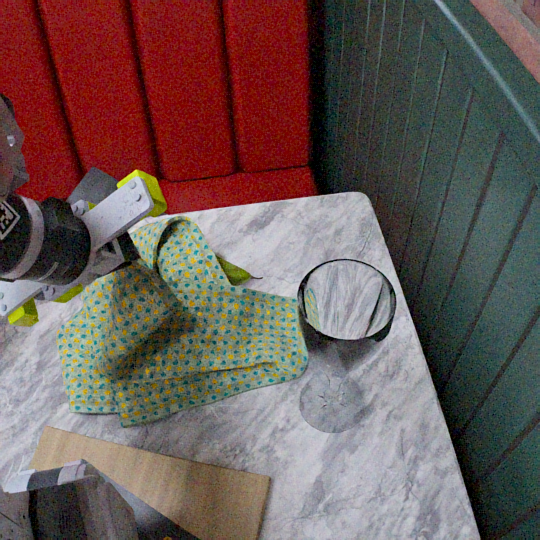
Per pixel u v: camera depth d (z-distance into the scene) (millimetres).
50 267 378
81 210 413
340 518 497
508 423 511
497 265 502
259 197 1154
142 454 522
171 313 538
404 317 629
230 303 608
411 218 734
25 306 435
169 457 520
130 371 567
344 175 1089
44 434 534
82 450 524
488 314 532
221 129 1104
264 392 579
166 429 556
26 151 1066
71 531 280
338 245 694
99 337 592
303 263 679
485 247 523
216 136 1113
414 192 702
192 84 1030
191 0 921
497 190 482
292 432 551
